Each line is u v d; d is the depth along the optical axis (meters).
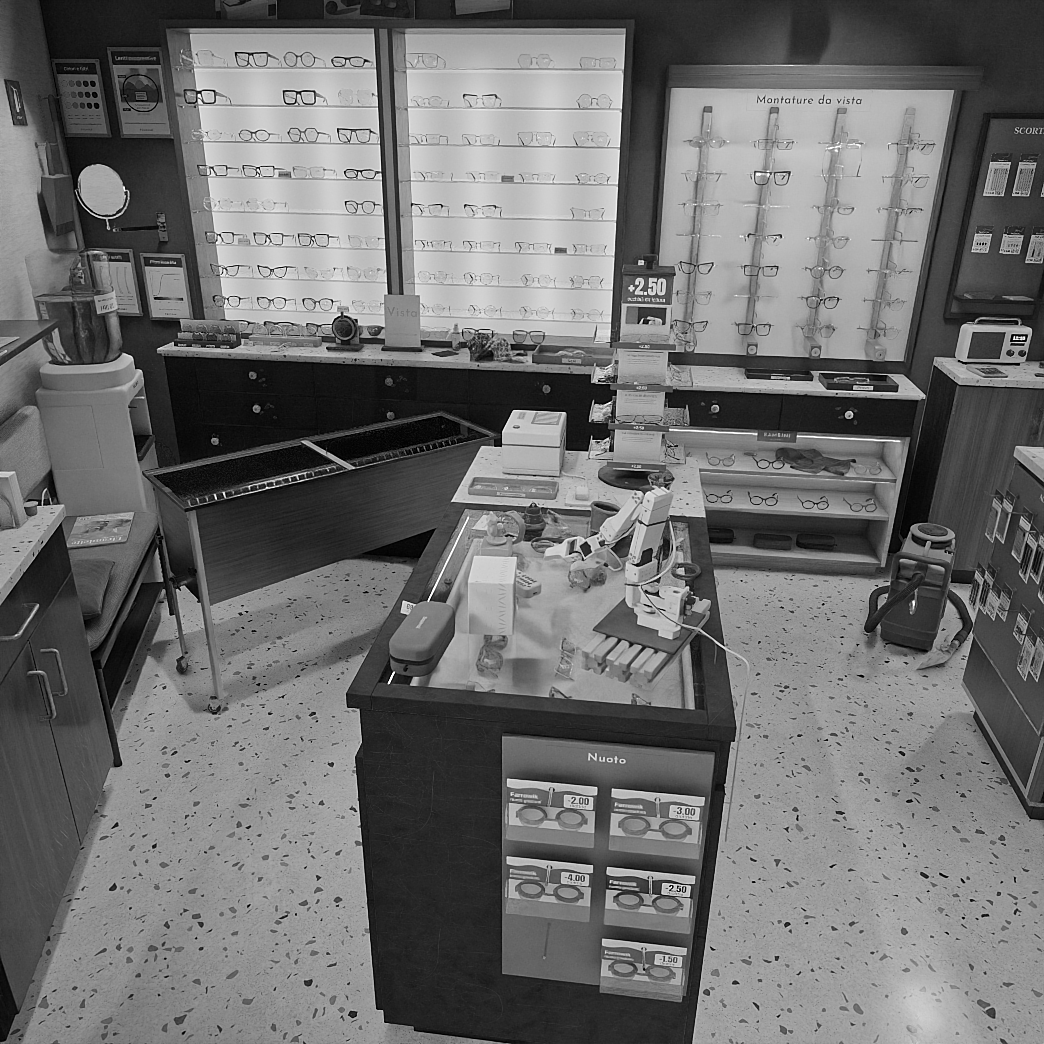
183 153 3.523
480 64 3.423
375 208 3.692
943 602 3.206
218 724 2.816
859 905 2.181
